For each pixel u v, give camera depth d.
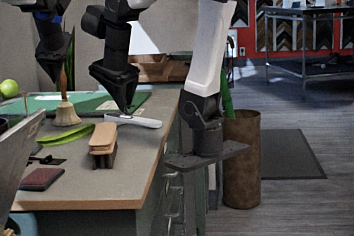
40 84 2.539
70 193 0.953
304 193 2.790
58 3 1.244
